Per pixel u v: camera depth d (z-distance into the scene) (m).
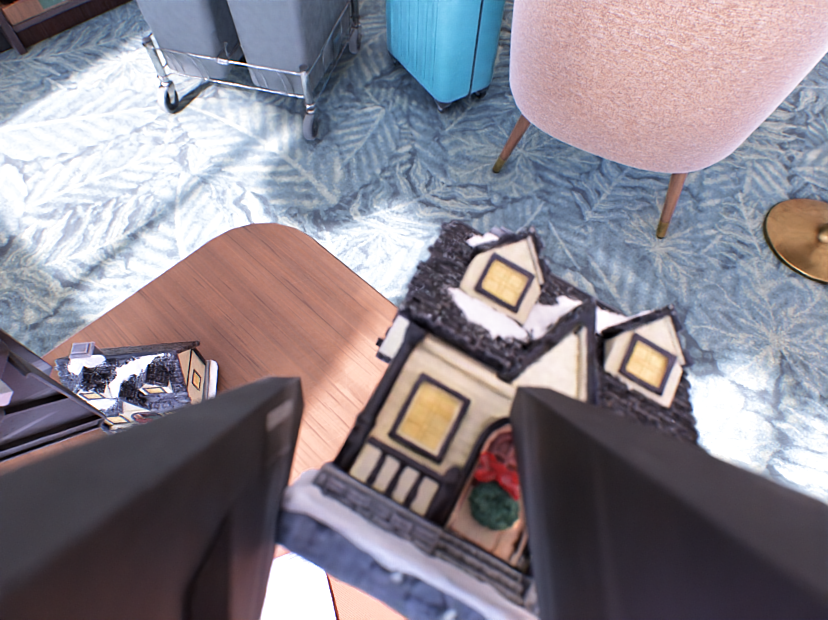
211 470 0.057
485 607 0.088
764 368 1.262
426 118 1.692
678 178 1.324
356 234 1.447
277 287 0.480
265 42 1.425
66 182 1.525
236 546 0.067
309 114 1.565
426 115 1.699
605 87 1.105
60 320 1.294
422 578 0.088
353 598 0.354
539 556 0.086
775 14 0.875
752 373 1.254
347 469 0.105
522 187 1.547
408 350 0.114
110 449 0.052
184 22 1.436
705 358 1.272
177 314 0.464
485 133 1.661
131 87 1.744
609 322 0.144
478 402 0.117
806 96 1.782
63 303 1.319
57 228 1.439
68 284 1.348
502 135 1.658
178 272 0.486
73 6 1.830
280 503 0.091
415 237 1.445
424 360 0.118
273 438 0.084
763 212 1.514
